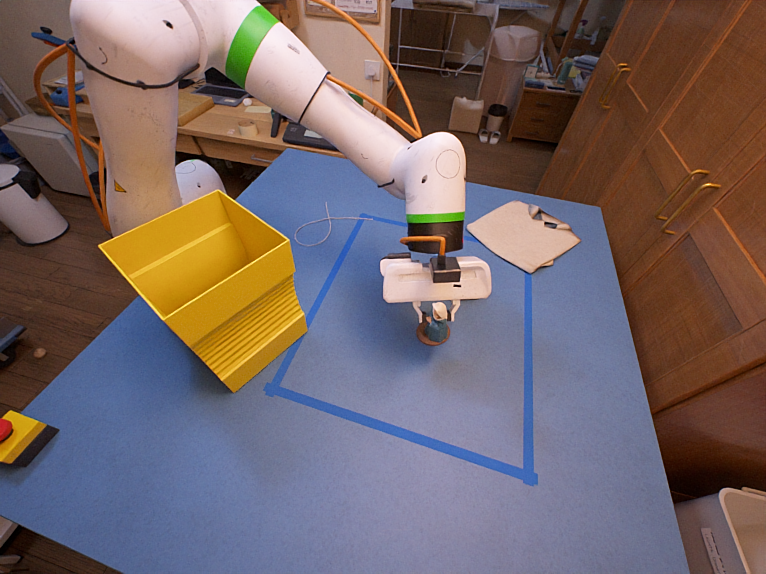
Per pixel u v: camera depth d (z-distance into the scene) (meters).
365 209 1.088
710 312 0.735
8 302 1.792
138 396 0.661
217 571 0.494
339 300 0.837
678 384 0.768
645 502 0.571
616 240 1.177
